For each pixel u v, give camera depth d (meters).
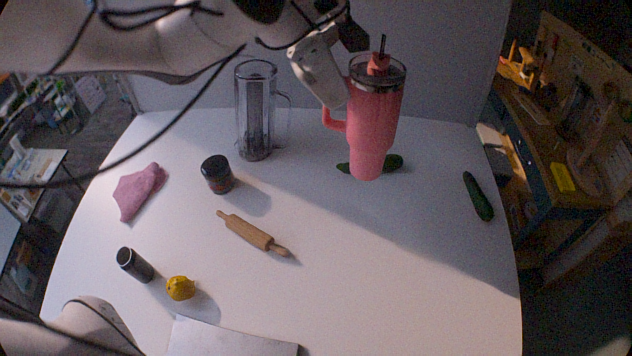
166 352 0.460
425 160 0.829
